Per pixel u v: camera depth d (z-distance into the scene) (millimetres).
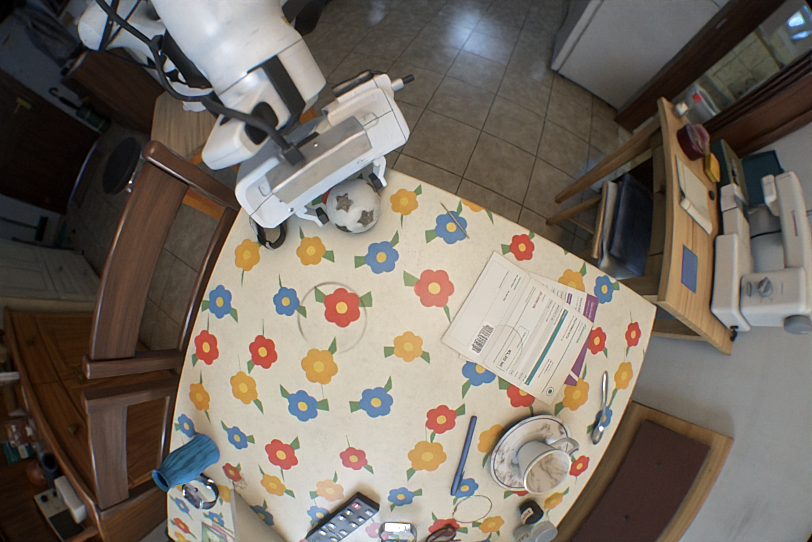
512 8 1375
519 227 348
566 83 1256
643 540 250
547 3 1421
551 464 268
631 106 1036
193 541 261
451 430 313
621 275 623
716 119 374
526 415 314
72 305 655
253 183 207
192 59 108
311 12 170
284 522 286
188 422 306
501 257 340
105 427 197
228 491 290
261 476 298
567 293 335
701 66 485
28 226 705
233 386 317
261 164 198
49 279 560
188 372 317
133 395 258
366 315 332
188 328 374
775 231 212
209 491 288
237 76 124
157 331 1048
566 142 1189
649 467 391
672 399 466
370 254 342
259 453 304
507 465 292
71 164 1045
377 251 342
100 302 194
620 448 543
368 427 313
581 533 439
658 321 588
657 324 589
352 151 187
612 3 590
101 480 162
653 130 476
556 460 264
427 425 314
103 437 190
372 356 325
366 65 1246
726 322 302
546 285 336
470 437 303
